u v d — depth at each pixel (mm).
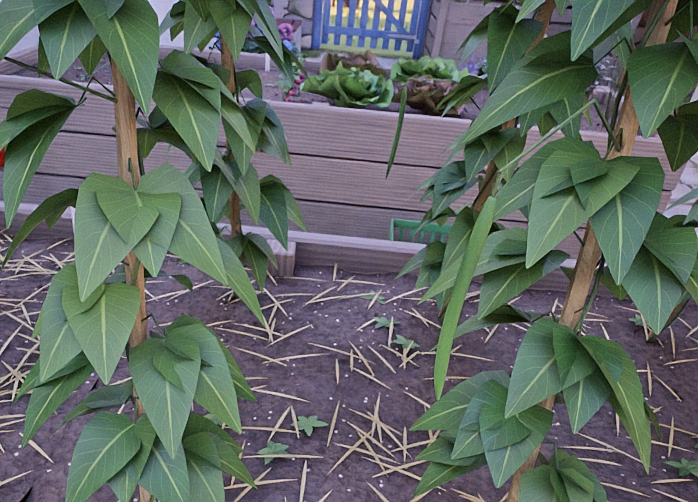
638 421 435
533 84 422
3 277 1039
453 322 324
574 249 2185
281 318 993
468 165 721
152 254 414
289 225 2228
